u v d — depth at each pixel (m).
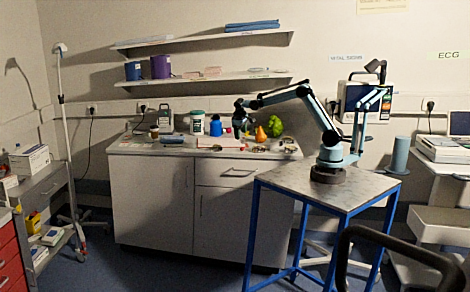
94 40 2.634
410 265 1.563
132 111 2.616
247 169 1.843
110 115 2.733
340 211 1.128
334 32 1.738
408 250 0.477
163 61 2.210
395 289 1.598
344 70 1.777
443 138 1.362
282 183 1.411
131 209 2.379
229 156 1.866
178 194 2.141
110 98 2.743
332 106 1.818
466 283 0.400
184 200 2.132
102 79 2.720
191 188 2.077
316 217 2.159
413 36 1.495
